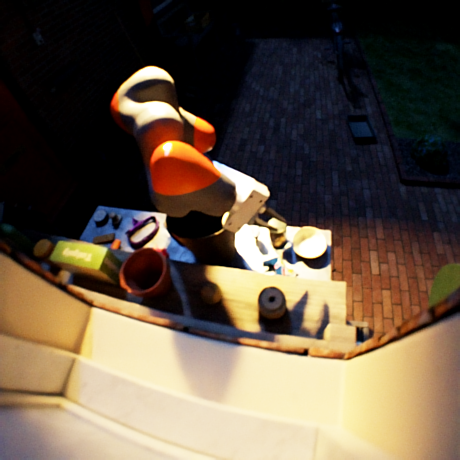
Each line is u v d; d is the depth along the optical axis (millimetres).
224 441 303
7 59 1806
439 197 2060
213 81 3963
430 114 2739
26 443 178
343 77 3536
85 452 213
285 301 597
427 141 2198
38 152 2332
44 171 2414
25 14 1877
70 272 762
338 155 2570
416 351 172
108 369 398
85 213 2558
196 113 3428
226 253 1013
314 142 2741
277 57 4221
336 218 2116
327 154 2600
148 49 3857
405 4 4633
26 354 309
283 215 2220
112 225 1327
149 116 649
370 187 2258
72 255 697
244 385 381
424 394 145
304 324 611
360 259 1856
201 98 3673
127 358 430
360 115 2833
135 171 2876
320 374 373
